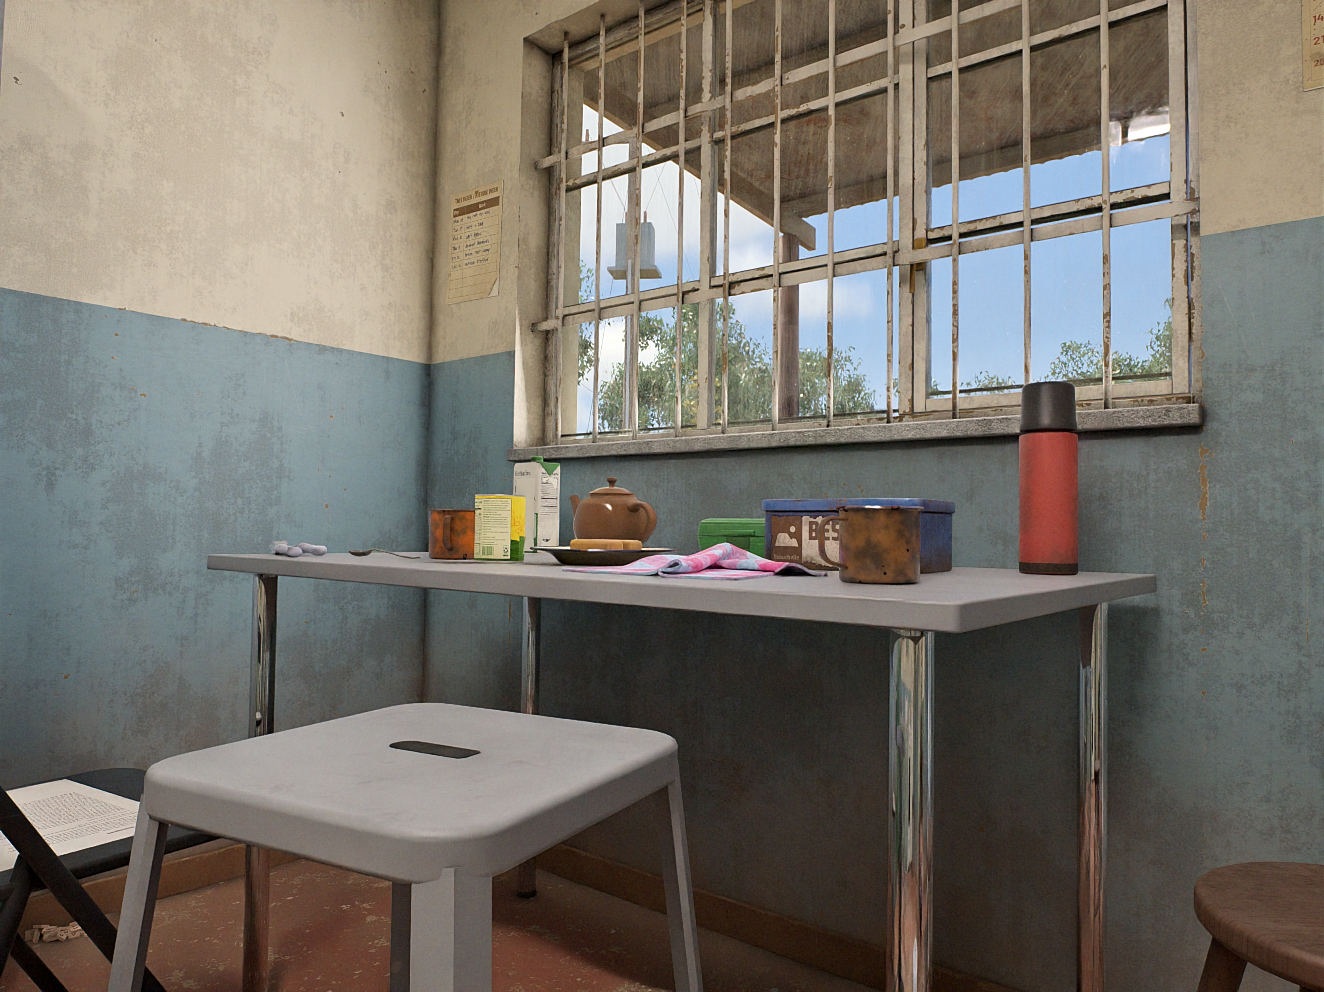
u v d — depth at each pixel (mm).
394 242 2408
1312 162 1246
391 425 2395
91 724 1835
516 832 486
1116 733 1376
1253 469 1277
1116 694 1378
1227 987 934
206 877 1997
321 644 2231
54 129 1795
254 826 508
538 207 2339
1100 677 1261
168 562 1956
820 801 1688
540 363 2339
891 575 942
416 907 456
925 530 1222
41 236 1776
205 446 2020
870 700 1633
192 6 2005
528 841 495
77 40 1827
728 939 1782
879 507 942
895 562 943
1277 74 1276
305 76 2214
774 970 1658
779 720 1751
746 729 1797
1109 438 1399
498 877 2081
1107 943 1371
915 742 788
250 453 2099
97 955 1665
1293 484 1247
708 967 1666
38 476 1768
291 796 512
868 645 1640
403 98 2434
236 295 2078
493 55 2374
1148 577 1253
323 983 1582
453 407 2420
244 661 2082
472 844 463
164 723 1944
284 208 2170
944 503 1274
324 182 2252
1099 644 1263
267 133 2138
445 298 2461
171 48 1970
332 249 2267
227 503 2056
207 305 2026
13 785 1728
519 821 489
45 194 1782
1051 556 1222
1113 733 1378
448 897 454
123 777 1230
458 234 2432
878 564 944
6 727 1721
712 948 1743
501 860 475
